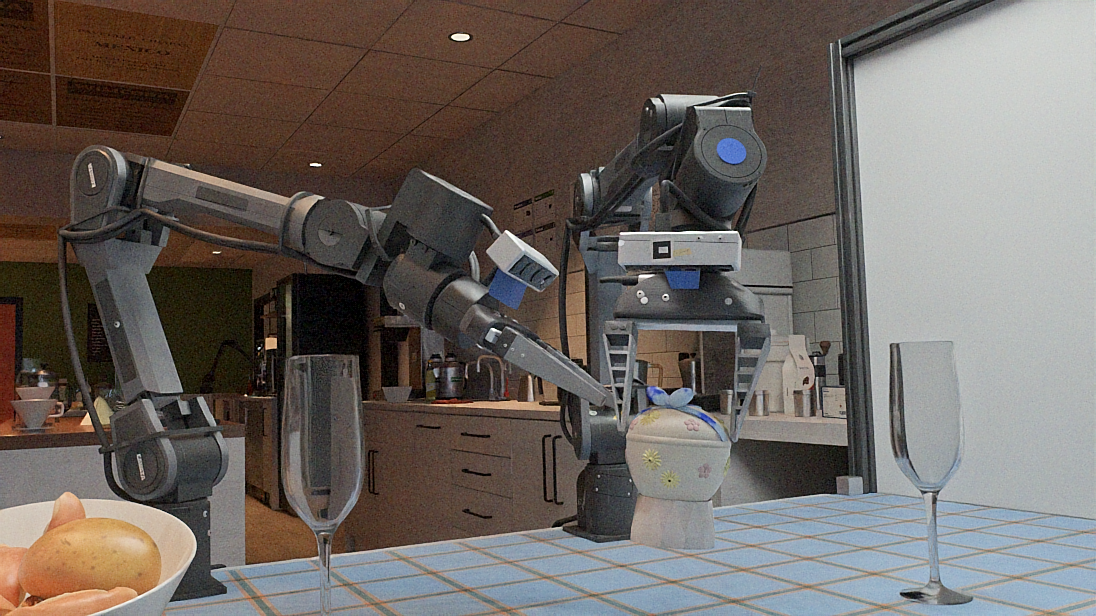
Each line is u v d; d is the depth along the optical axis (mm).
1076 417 1097
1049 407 1128
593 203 1020
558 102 4381
